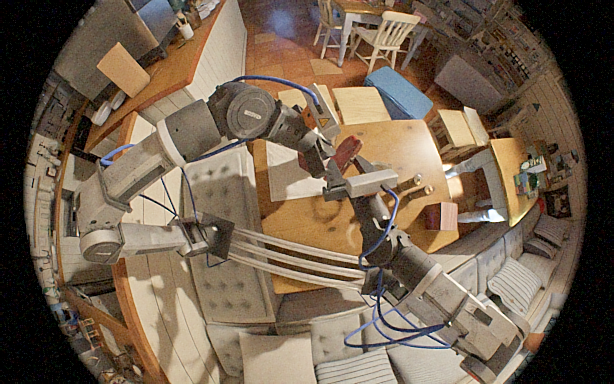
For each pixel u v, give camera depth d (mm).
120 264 340
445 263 876
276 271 478
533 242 555
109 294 570
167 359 326
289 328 665
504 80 1001
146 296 408
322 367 549
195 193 802
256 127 174
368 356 557
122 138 445
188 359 431
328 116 206
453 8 1084
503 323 63
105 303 427
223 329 653
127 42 309
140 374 209
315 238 515
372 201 279
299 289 482
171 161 134
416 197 483
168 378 259
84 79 267
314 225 523
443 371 298
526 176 433
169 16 422
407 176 551
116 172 102
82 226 70
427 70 1653
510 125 958
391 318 644
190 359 442
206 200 788
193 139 135
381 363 498
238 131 163
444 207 434
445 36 1325
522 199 510
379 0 908
